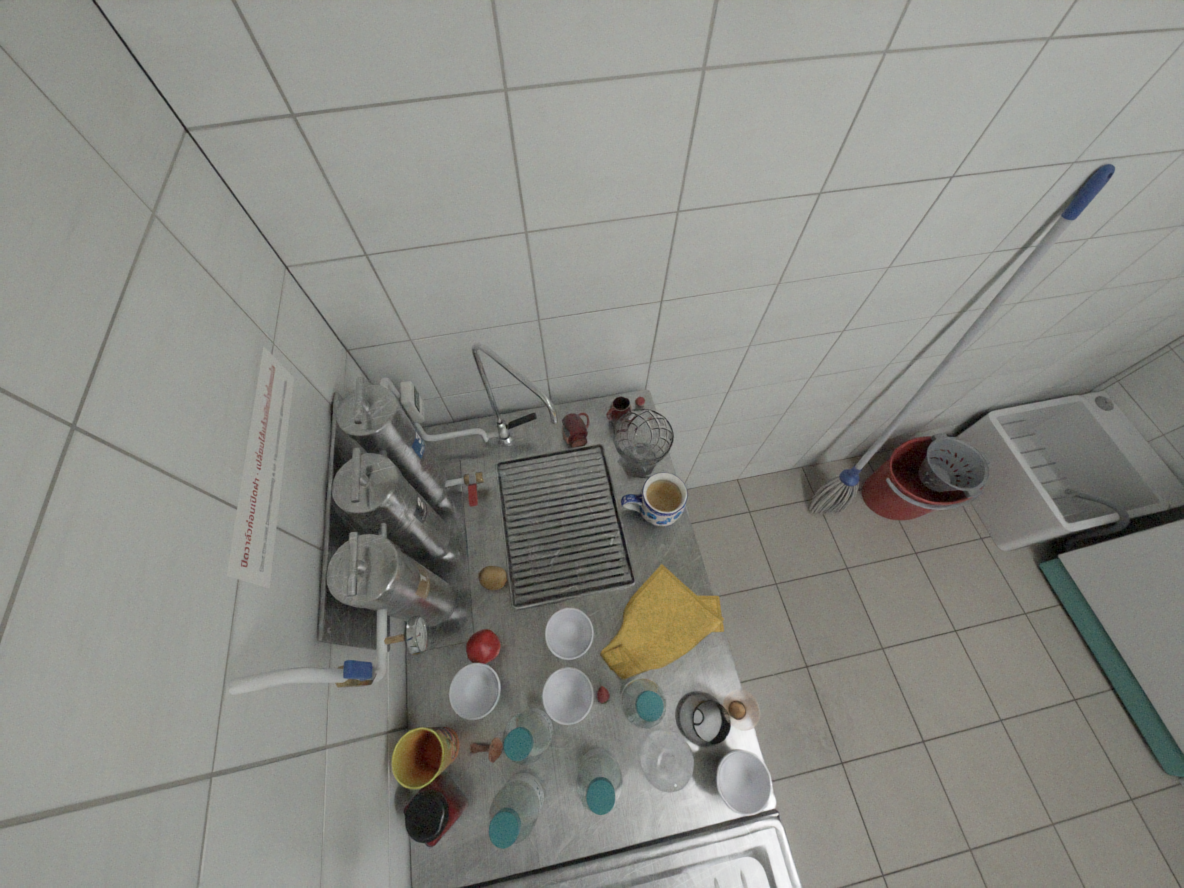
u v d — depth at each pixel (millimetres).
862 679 1630
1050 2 572
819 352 1211
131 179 428
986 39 598
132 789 330
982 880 1371
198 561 431
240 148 545
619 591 938
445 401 1078
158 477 403
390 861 683
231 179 573
